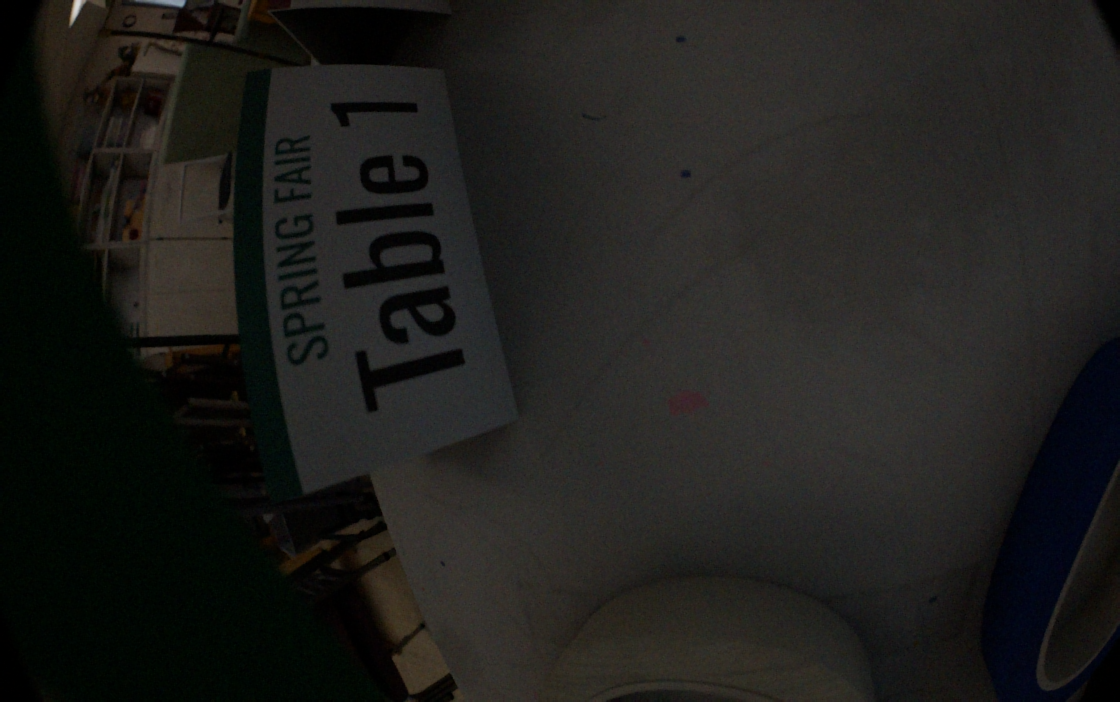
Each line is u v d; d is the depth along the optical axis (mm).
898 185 60
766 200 77
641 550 100
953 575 55
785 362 79
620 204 94
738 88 76
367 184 98
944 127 51
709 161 82
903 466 65
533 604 122
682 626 75
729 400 86
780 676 60
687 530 93
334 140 93
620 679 80
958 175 51
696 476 91
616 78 90
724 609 76
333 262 90
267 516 1161
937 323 59
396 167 105
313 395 82
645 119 88
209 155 1357
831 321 73
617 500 103
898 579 65
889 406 67
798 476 79
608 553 106
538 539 117
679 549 95
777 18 67
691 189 85
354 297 92
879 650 66
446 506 138
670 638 73
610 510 104
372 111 101
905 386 64
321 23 109
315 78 90
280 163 82
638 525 100
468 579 137
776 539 82
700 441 90
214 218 2137
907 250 61
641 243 93
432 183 111
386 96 105
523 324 112
